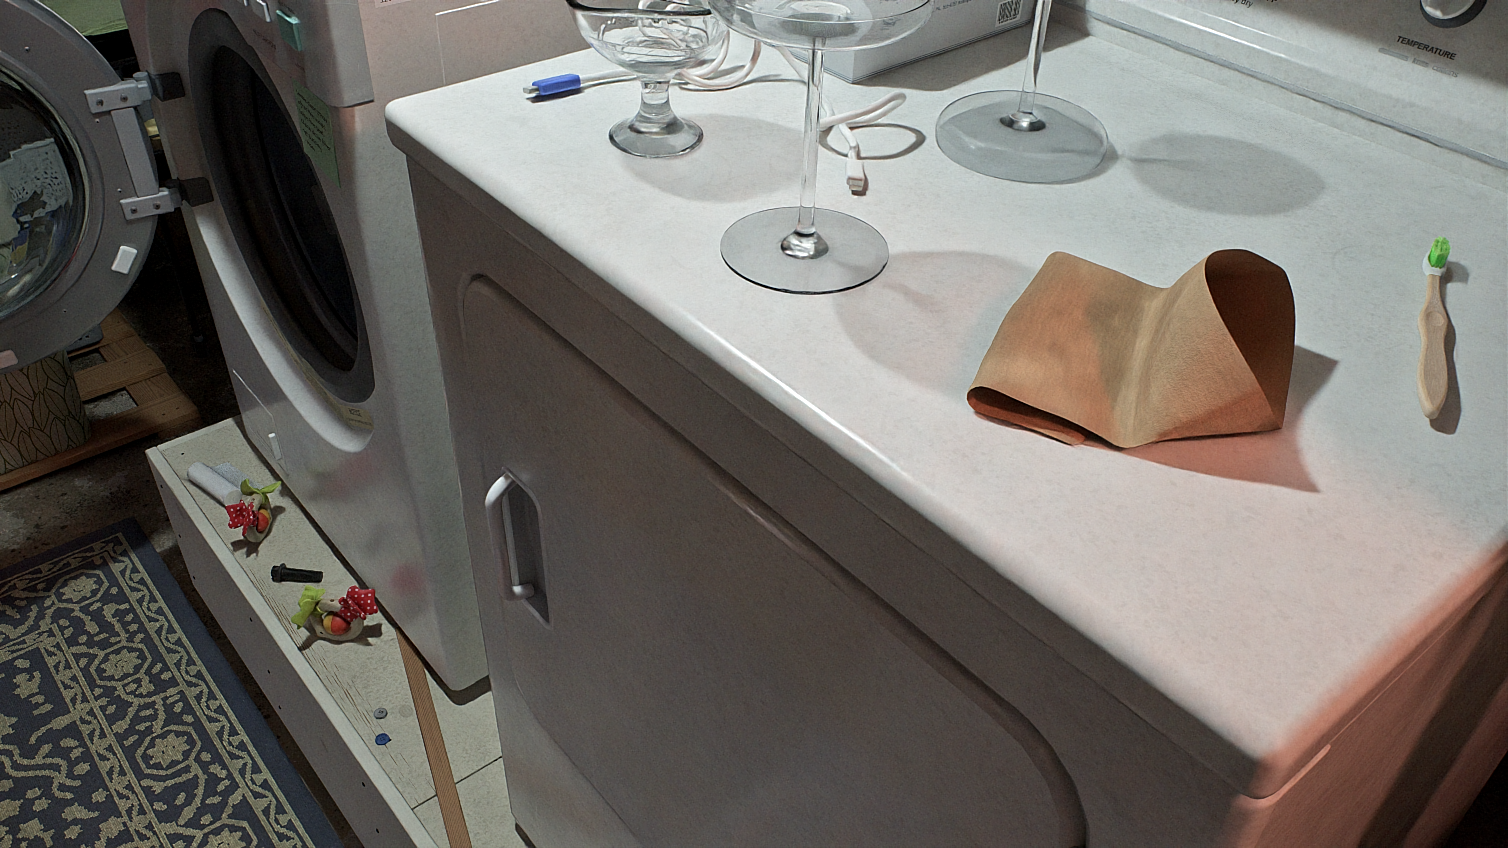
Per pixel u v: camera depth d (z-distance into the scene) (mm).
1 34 1444
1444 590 533
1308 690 486
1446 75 844
